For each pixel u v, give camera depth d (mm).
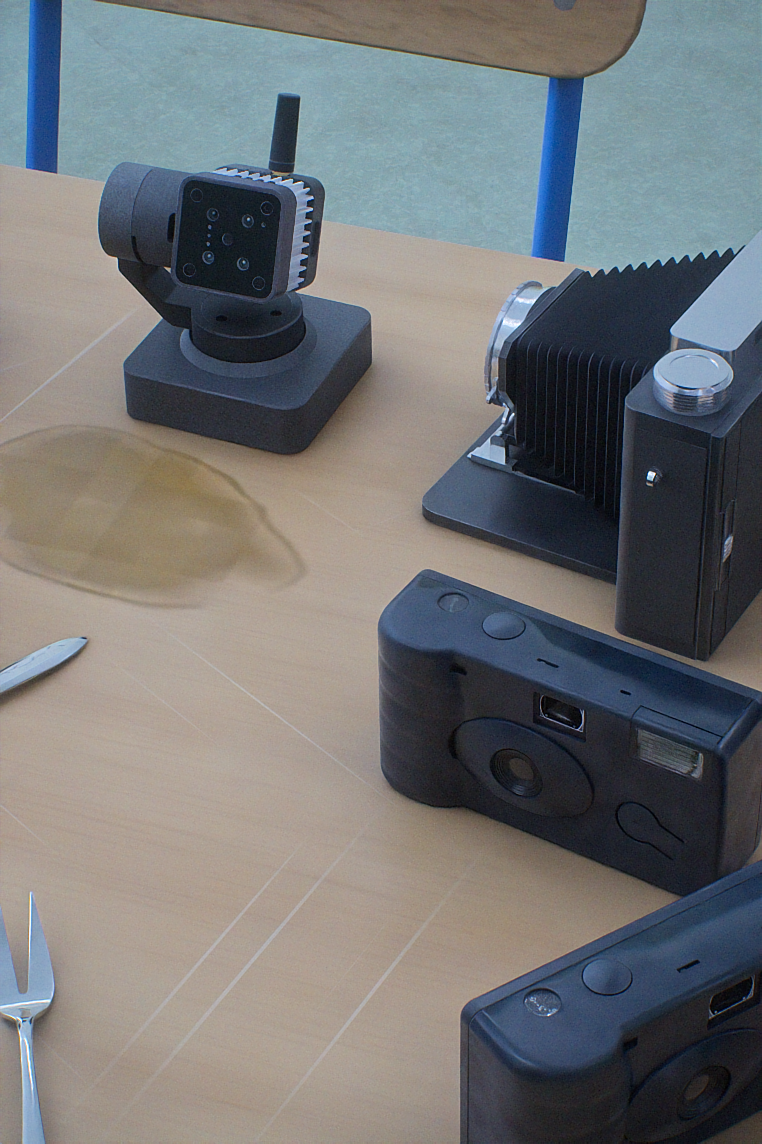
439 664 795
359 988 771
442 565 923
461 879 805
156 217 960
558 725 787
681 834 782
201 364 982
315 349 990
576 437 913
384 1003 767
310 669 881
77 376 1015
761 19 2889
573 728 785
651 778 777
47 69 1478
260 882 805
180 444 980
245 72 2813
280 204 943
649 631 885
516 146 2685
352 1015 763
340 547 931
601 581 915
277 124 966
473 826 822
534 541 924
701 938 700
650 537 862
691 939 700
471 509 938
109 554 929
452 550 929
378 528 939
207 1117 735
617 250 2530
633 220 2572
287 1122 733
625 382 882
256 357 977
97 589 915
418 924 791
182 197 955
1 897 802
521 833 820
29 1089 734
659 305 913
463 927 789
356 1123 733
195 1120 734
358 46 2854
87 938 788
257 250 950
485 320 1041
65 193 1120
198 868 810
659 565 866
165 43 2865
